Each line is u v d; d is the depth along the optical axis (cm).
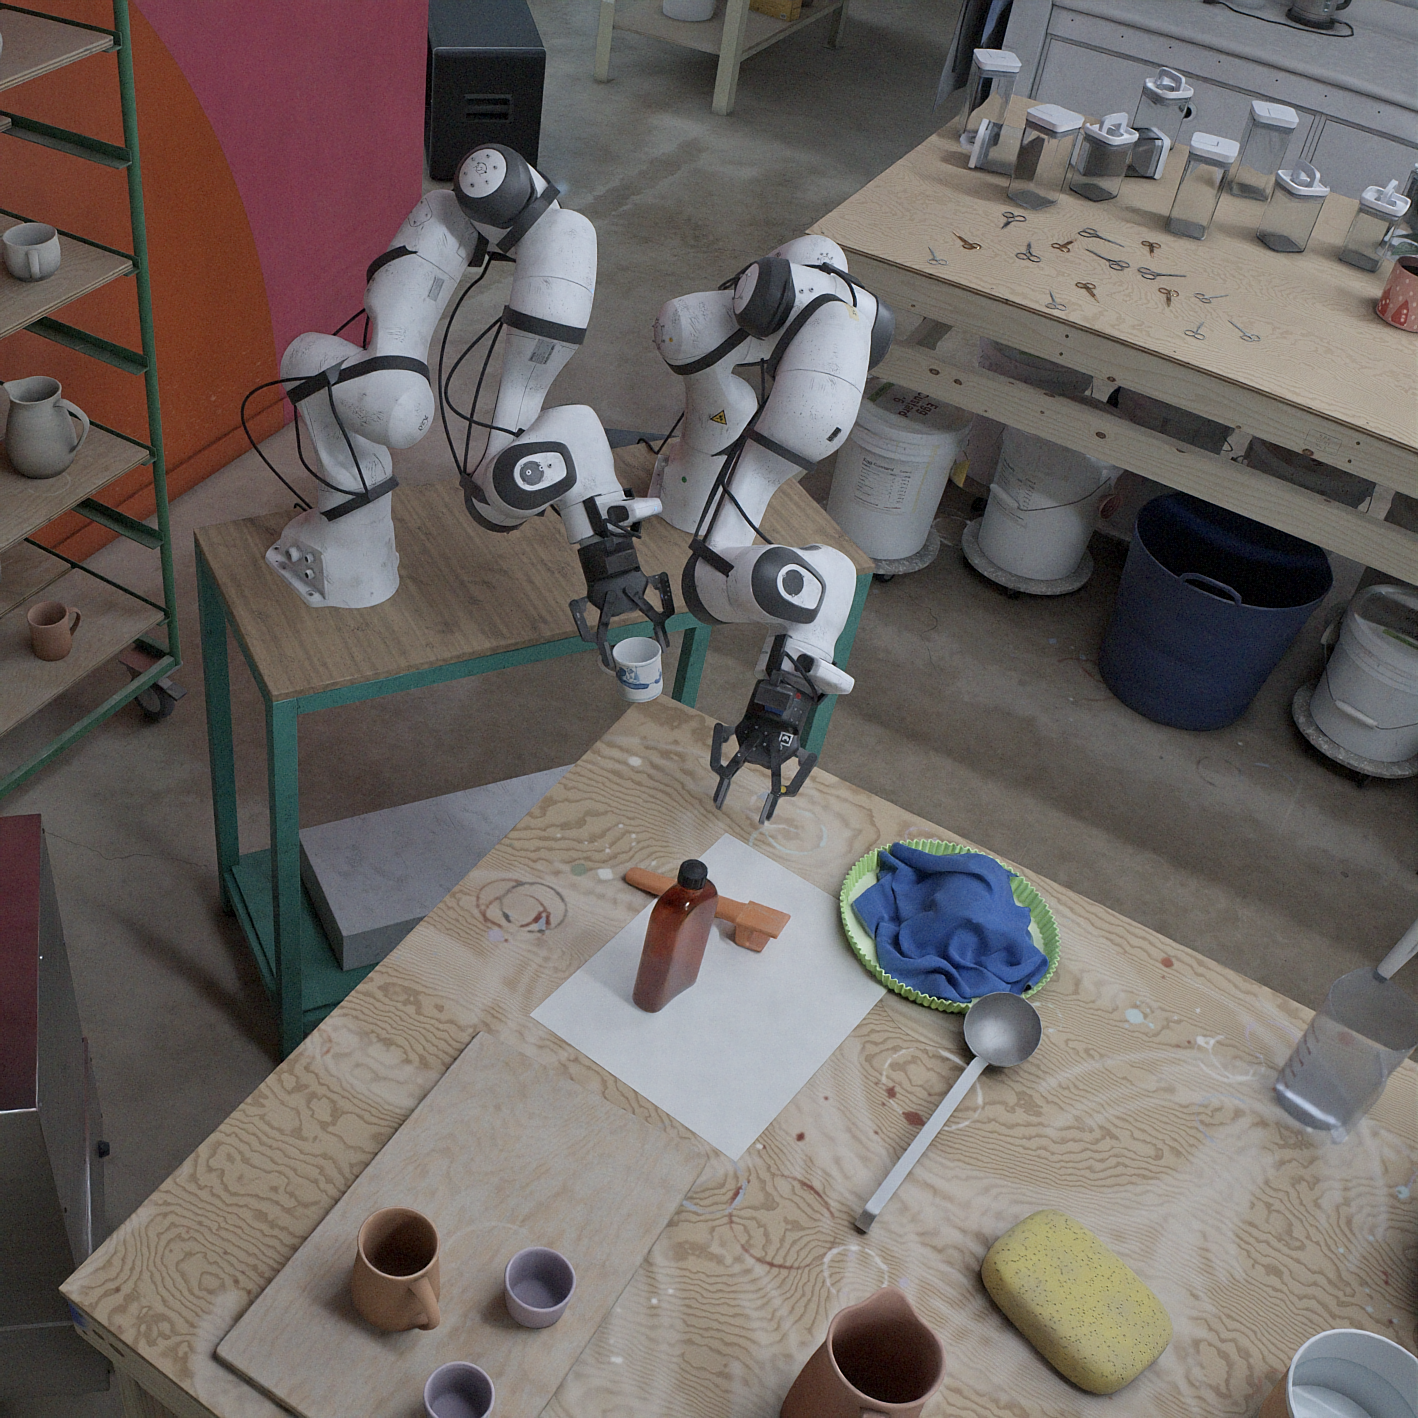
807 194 560.2
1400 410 284.0
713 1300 159.2
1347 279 323.4
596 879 200.3
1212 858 325.9
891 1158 170.6
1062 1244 156.5
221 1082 289.7
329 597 237.6
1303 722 343.2
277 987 276.6
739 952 191.5
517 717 359.0
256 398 431.8
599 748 217.4
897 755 349.2
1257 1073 177.3
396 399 209.7
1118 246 330.8
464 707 361.6
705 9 621.7
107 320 369.9
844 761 347.9
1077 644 376.7
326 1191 169.0
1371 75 430.0
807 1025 183.6
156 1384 160.2
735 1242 163.9
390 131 423.4
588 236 201.2
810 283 194.5
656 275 512.9
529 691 365.3
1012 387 326.8
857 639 378.1
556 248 199.7
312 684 225.9
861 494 376.2
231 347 412.4
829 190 563.0
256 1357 154.0
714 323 225.5
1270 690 364.6
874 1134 172.9
